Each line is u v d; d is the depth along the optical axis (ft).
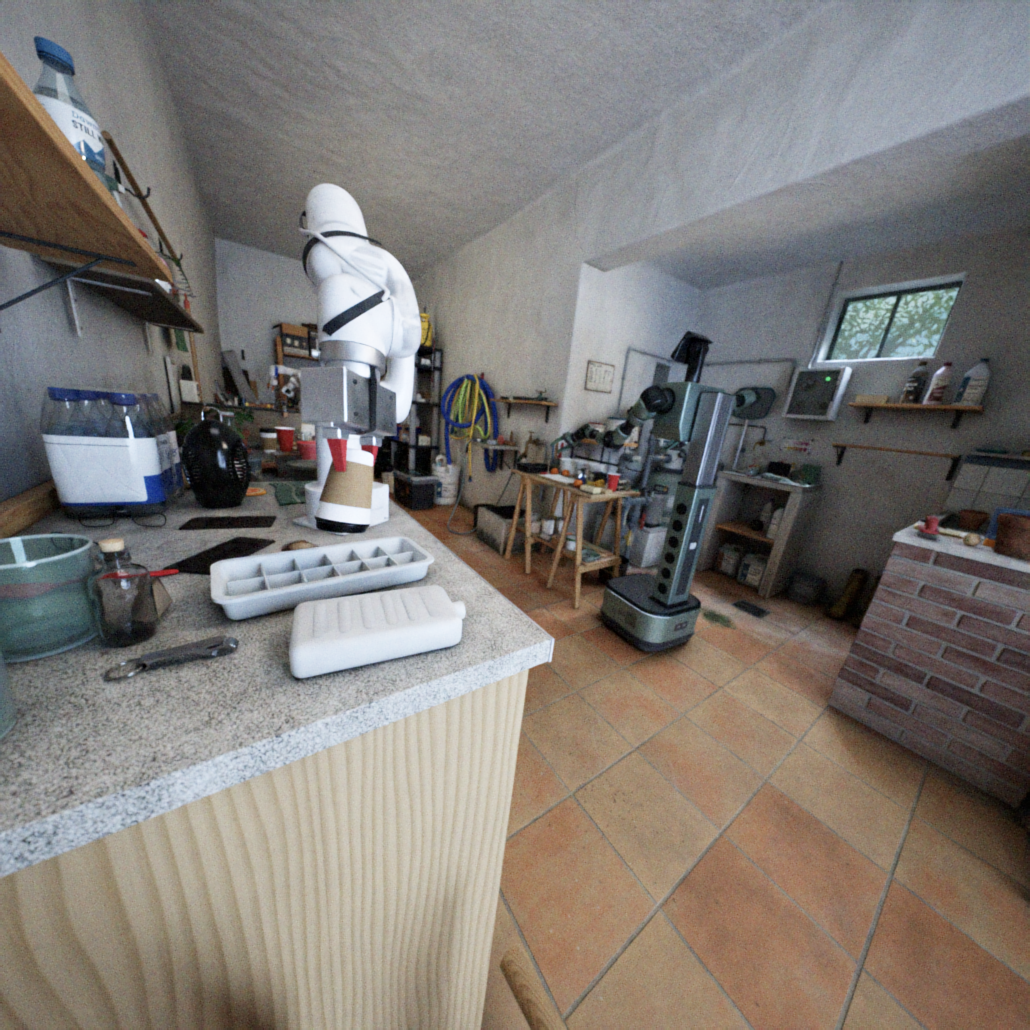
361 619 1.192
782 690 5.691
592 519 11.283
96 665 1.030
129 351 4.050
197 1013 0.989
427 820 1.297
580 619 7.093
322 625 1.136
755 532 9.456
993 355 6.757
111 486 2.010
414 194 9.901
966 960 2.830
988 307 6.759
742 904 3.019
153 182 5.916
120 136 4.439
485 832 1.529
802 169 5.014
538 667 5.606
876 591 4.951
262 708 0.951
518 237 10.353
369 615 1.215
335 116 7.439
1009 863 3.558
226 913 0.952
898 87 4.238
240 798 0.884
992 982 2.725
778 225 7.278
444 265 14.273
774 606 8.585
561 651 6.052
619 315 9.523
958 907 3.161
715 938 2.797
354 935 1.254
